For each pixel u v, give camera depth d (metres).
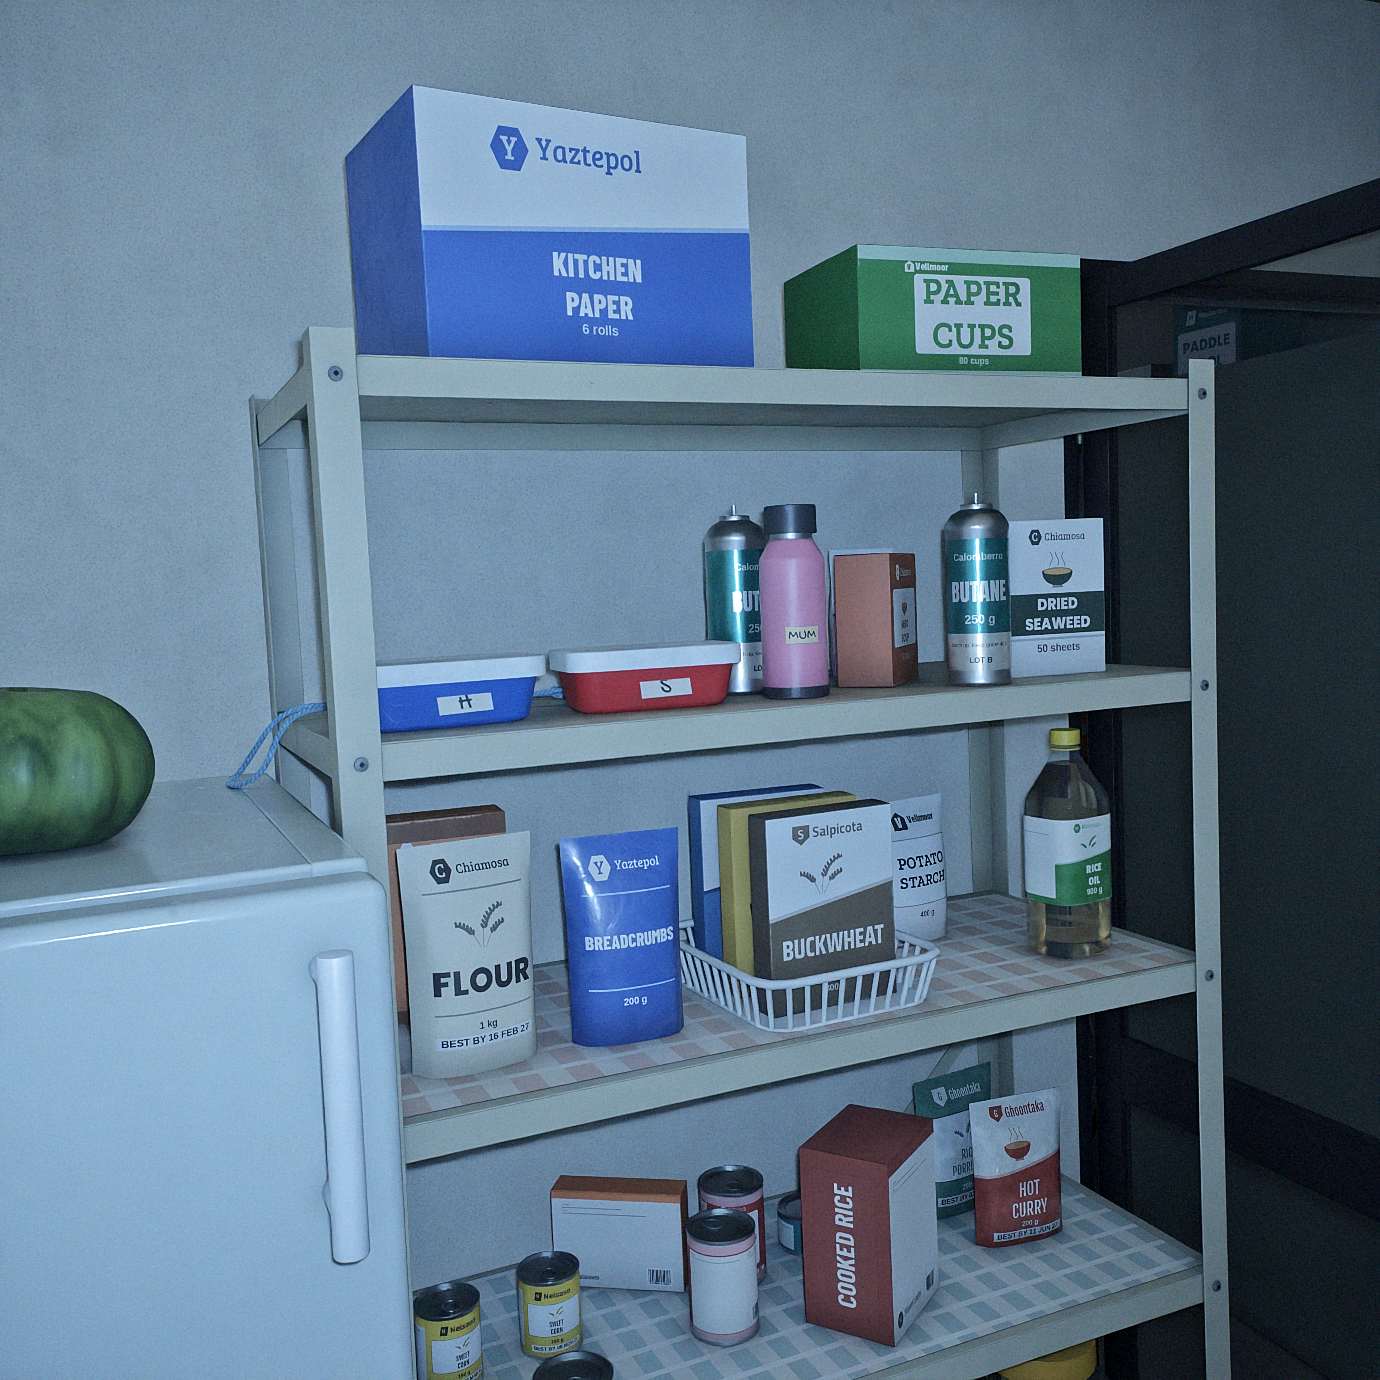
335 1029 0.793
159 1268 0.818
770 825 1.309
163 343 1.370
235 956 0.825
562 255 1.160
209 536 1.398
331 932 0.848
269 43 1.397
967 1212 1.652
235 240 1.393
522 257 1.142
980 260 1.349
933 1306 1.446
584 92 1.540
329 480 1.052
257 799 1.209
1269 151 1.978
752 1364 1.355
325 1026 0.794
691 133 1.216
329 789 1.463
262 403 1.407
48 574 1.338
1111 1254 1.541
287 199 1.412
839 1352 1.369
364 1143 0.865
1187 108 1.910
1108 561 1.833
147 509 1.372
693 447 1.612
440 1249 1.545
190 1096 0.819
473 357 1.124
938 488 1.772
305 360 1.064
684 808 1.643
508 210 1.133
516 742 1.131
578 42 1.534
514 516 1.533
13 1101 0.779
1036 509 1.841
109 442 1.354
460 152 1.111
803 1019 1.318
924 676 1.528
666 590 1.617
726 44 1.610
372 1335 0.874
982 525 1.349
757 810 1.385
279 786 1.288
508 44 1.501
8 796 0.929
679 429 1.603
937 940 1.591
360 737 1.073
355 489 1.061
